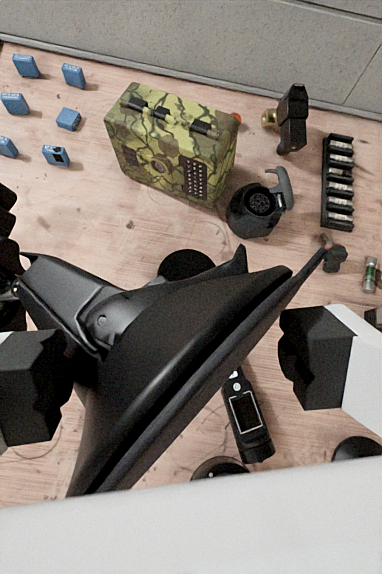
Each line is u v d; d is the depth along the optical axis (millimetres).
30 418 57
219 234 434
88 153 450
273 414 371
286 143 439
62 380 67
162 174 393
